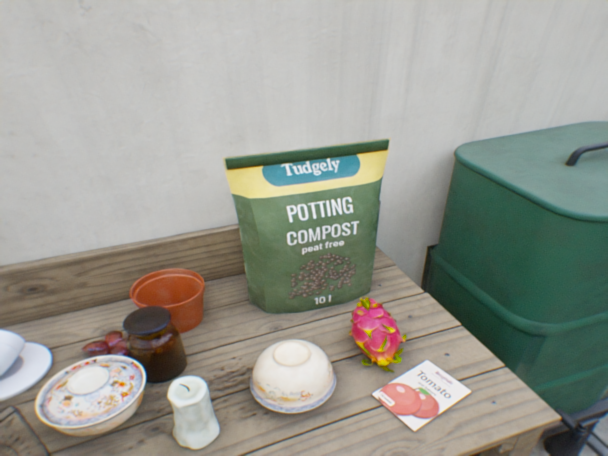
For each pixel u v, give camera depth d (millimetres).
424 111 926
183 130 777
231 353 811
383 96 871
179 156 802
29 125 698
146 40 681
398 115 909
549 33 919
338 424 700
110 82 698
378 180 787
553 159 913
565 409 1250
